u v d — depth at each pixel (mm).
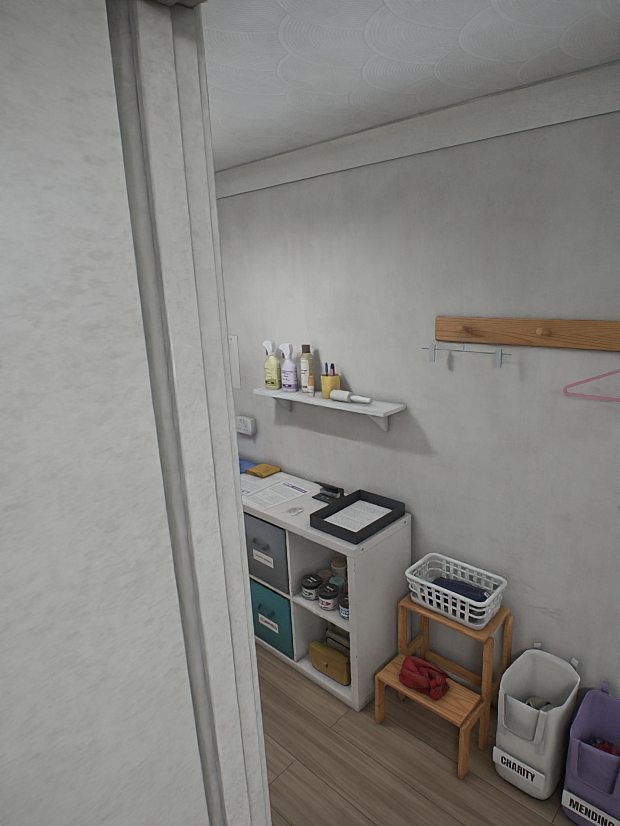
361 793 1803
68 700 371
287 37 1128
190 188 438
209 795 555
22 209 308
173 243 422
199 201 446
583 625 1815
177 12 407
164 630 430
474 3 1012
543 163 1590
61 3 308
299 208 2321
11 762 344
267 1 974
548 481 1796
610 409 1609
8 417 317
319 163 2167
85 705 382
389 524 2146
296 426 2646
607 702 1758
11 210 303
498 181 1697
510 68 1357
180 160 416
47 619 352
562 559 1819
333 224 2208
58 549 352
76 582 365
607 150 1466
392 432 2226
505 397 1840
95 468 365
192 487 470
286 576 2304
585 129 1492
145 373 386
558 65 1345
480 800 1755
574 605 1823
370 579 2068
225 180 2568
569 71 1390
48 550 347
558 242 1610
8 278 307
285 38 1133
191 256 436
